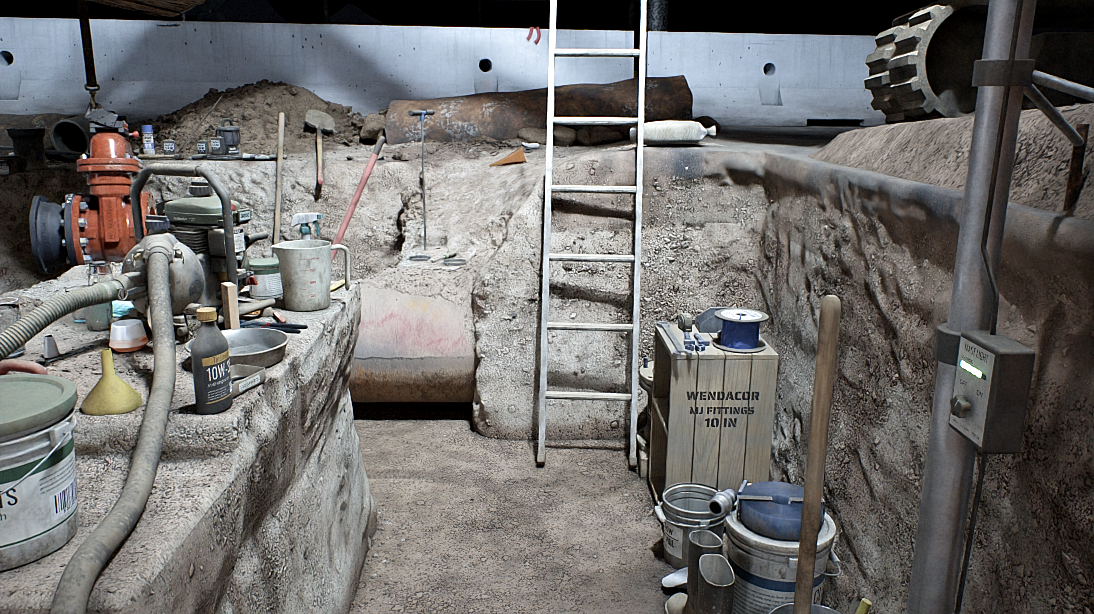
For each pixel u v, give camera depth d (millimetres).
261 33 6875
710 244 3839
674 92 6034
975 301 1527
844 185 2800
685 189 3781
